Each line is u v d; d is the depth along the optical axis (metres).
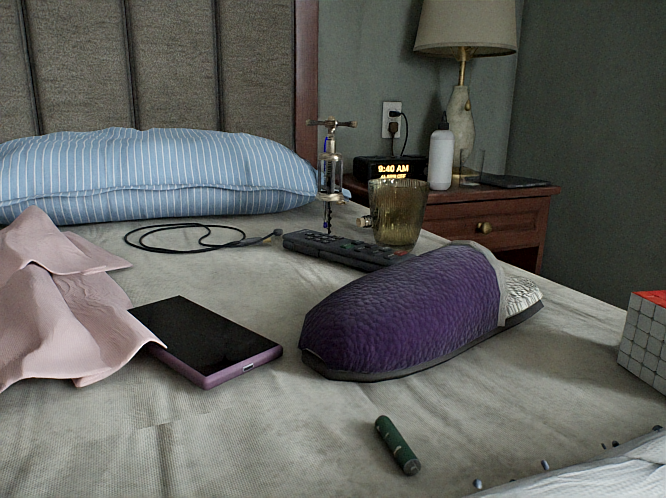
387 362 0.336
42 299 0.412
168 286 0.520
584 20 1.457
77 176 0.720
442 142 1.169
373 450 0.277
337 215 0.893
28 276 0.466
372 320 0.345
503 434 0.292
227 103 1.222
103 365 0.346
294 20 1.264
